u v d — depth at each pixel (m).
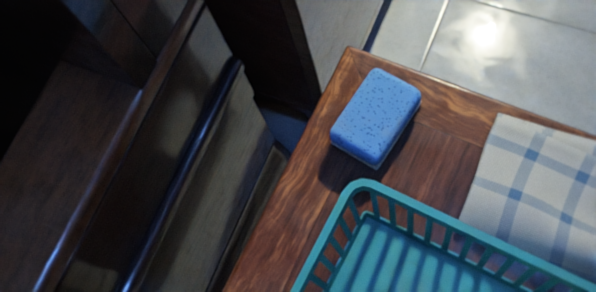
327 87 0.655
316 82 0.827
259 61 0.849
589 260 0.529
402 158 0.615
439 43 1.080
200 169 0.724
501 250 0.508
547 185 0.569
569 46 1.037
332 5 0.764
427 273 0.571
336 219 0.539
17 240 0.524
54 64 0.604
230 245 0.925
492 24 1.075
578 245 0.532
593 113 0.993
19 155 0.551
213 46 0.652
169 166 0.650
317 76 0.808
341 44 0.862
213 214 0.828
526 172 0.577
